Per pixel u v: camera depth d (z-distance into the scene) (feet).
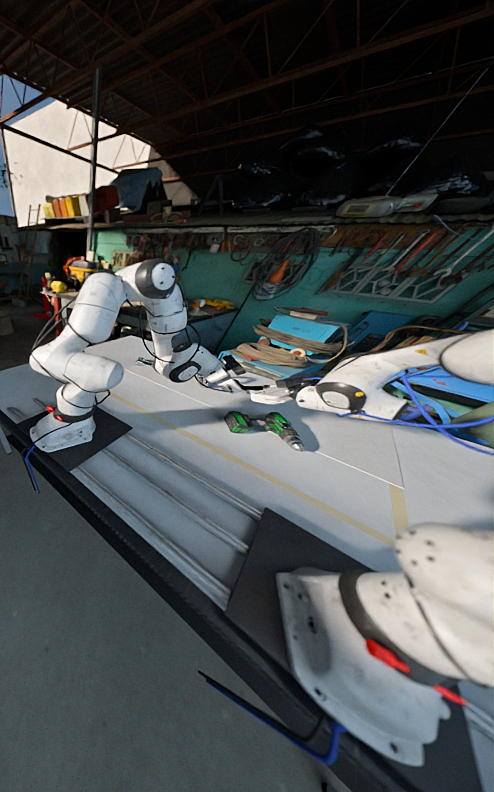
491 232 5.319
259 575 1.421
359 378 1.589
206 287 10.326
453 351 1.077
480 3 8.125
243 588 1.358
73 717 2.284
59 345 1.700
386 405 1.562
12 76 12.492
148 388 3.508
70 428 2.170
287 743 2.236
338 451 2.544
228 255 9.152
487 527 1.874
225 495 1.914
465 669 0.790
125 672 2.553
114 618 2.927
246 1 8.405
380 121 12.773
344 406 1.694
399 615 0.922
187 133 18.151
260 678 2.204
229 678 2.564
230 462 2.306
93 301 1.588
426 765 0.902
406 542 0.811
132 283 1.648
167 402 3.199
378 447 2.648
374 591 1.025
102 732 2.223
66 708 2.326
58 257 20.291
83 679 2.492
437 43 9.665
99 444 2.311
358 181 9.454
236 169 17.371
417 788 0.867
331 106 13.568
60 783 1.996
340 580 1.178
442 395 6.337
